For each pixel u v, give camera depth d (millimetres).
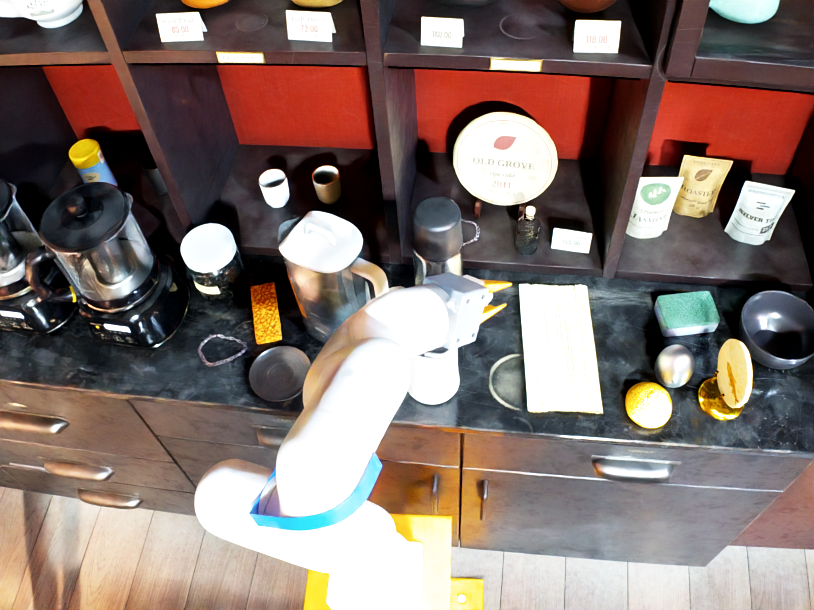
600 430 1110
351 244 1064
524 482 1317
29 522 1878
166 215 1400
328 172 1379
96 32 1037
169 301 1219
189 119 1252
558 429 1116
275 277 1323
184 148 1242
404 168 1260
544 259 1281
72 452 1521
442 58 950
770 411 1107
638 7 991
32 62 1035
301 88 1368
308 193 1410
